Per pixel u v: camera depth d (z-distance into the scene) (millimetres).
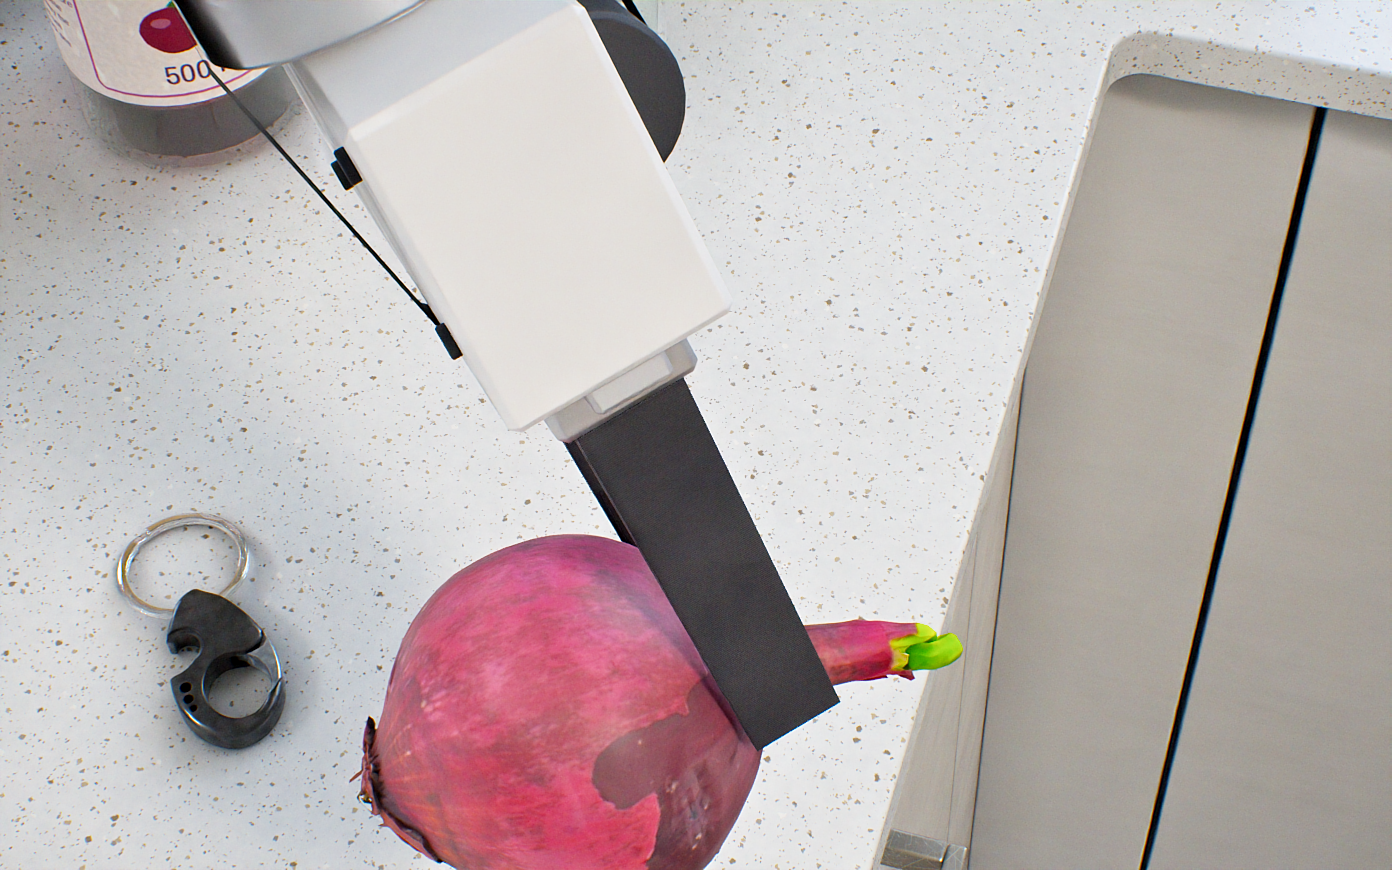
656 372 399
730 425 719
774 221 762
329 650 681
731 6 815
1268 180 867
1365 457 966
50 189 781
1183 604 1078
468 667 464
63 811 656
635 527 441
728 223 762
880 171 772
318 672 677
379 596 690
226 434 724
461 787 464
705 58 802
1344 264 888
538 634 462
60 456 722
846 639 487
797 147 779
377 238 764
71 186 781
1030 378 989
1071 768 1212
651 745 460
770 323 740
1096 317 949
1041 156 773
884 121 784
